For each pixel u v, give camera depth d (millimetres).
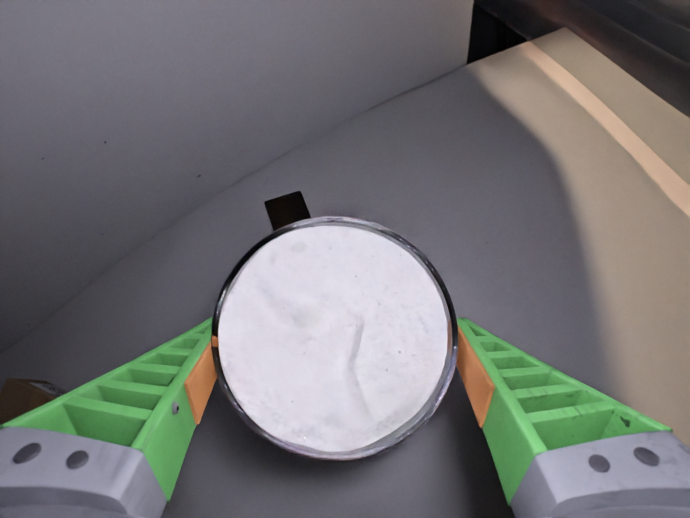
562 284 299
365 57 326
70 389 332
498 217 329
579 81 373
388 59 342
